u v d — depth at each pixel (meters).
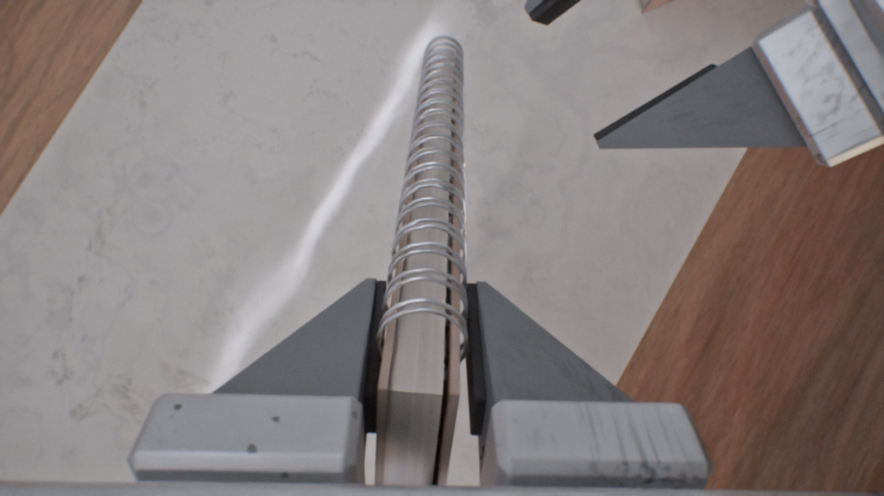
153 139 0.385
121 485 0.064
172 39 0.390
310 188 0.384
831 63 0.106
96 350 0.374
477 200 0.385
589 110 0.391
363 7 0.394
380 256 0.381
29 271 0.377
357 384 0.089
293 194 0.383
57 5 0.392
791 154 0.392
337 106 0.388
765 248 0.387
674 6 0.397
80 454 0.369
